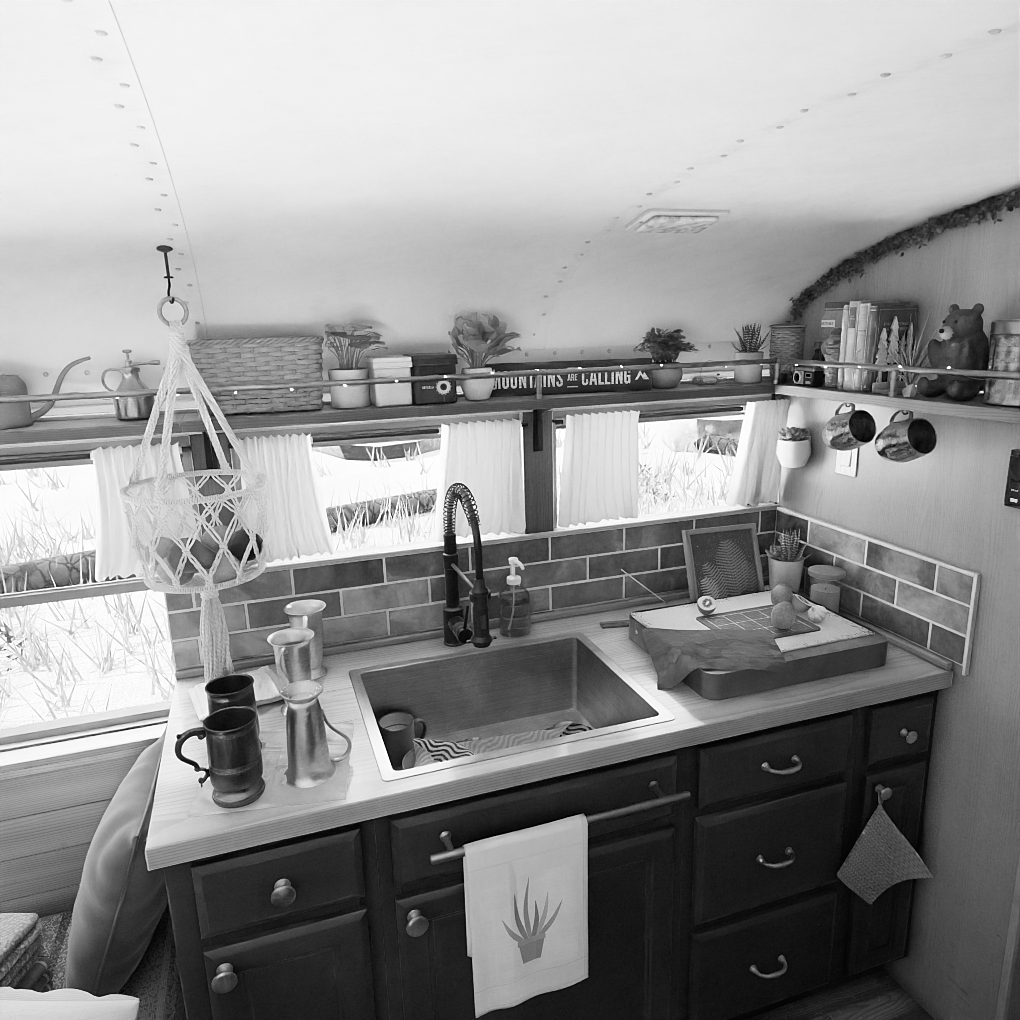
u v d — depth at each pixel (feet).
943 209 5.132
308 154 3.310
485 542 6.401
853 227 5.364
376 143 3.226
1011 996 5.560
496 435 6.112
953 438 5.446
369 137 3.149
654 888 5.207
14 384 4.762
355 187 3.792
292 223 4.234
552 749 4.720
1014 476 4.985
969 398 4.889
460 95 2.736
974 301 5.184
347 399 5.382
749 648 5.601
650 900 5.235
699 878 5.337
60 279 4.578
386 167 3.545
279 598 5.955
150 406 5.056
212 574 4.544
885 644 5.664
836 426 5.870
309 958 4.481
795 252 5.788
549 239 4.936
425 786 4.381
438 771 4.522
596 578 6.853
